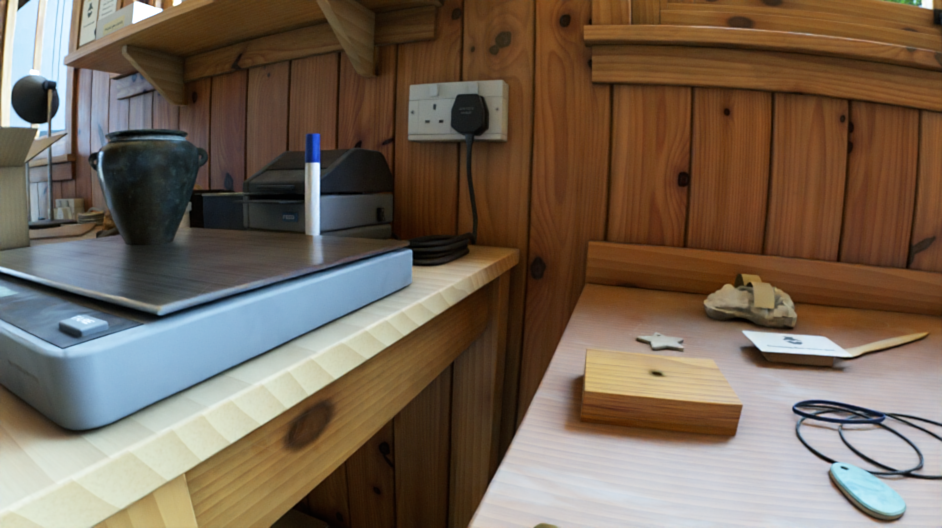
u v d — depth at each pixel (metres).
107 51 0.749
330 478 0.894
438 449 0.782
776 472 0.182
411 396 0.414
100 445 0.128
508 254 0.610
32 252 0.282
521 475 0.195
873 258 0.487
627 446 0.217
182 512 0.160
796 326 0.420
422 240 0.601
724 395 0.227
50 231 0.762
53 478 0.106
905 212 0.461
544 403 0.268
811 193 0.511
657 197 0.592
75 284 0.190
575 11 0.590
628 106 0.587
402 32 0.677
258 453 0.227
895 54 0.412
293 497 0.257
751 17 0.517
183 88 0.874
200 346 0.178
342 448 0.308
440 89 0.647
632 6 0.576
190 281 0.209
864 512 0.142
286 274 0.239
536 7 0.609
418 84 0.694
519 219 0.669
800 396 0.259
